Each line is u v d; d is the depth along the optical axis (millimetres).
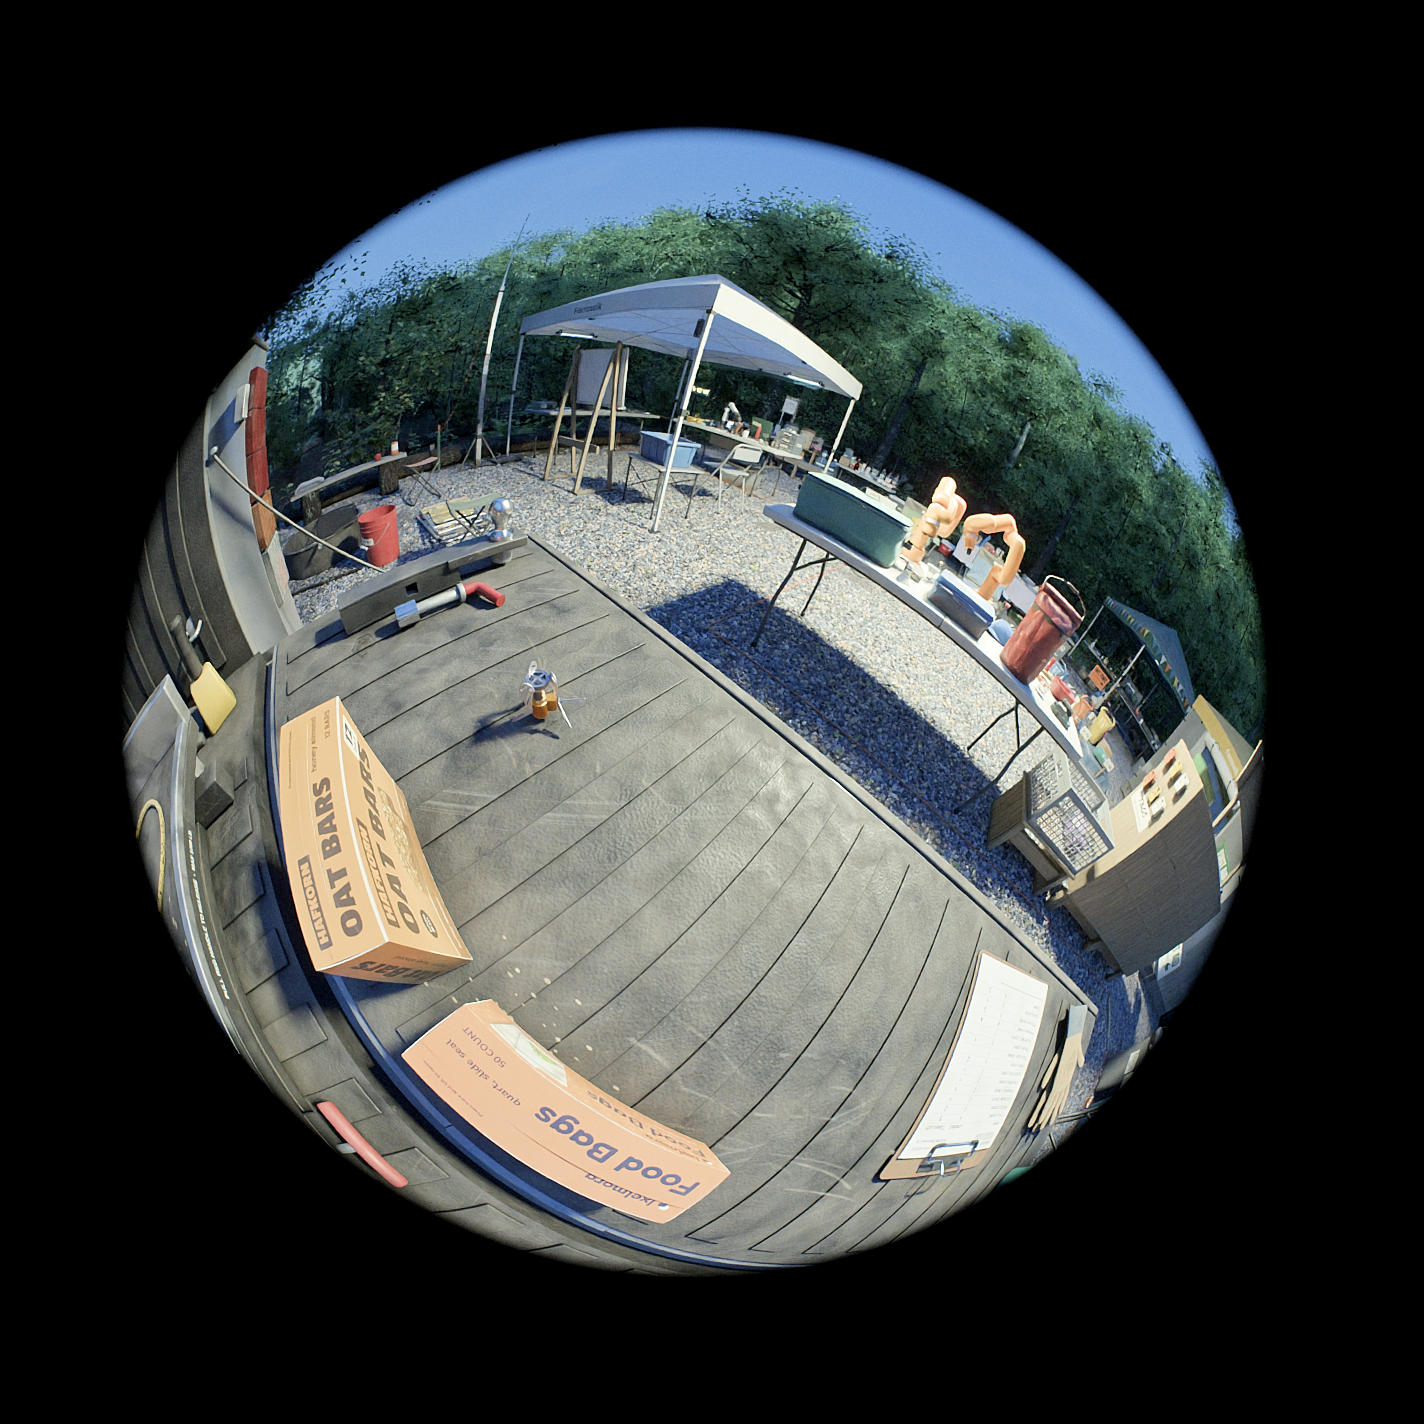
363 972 97
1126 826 799
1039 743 2271
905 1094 156
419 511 2347
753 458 3102
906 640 2603
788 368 3463
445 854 251
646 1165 80
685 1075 175
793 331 1859
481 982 189
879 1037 210
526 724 365
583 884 275
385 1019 128
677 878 299
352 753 167
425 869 224
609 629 499
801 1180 87
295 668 298
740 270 5329
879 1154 98
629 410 3940
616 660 461
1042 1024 176
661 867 299
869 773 1565
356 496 2538
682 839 322
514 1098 99
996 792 1698
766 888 305
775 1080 180
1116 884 738
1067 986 215
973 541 1268
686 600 2139
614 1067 172
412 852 213
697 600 2160
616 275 5686
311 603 1353
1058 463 7374
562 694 404
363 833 136
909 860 357
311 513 1868
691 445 2546
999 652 1179
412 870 192
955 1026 207
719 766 391
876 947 277
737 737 424
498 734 347
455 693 364
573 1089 124
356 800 146
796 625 2251
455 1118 88
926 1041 201
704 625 2003
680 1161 86
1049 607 878
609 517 2780
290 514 1841
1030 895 1219
